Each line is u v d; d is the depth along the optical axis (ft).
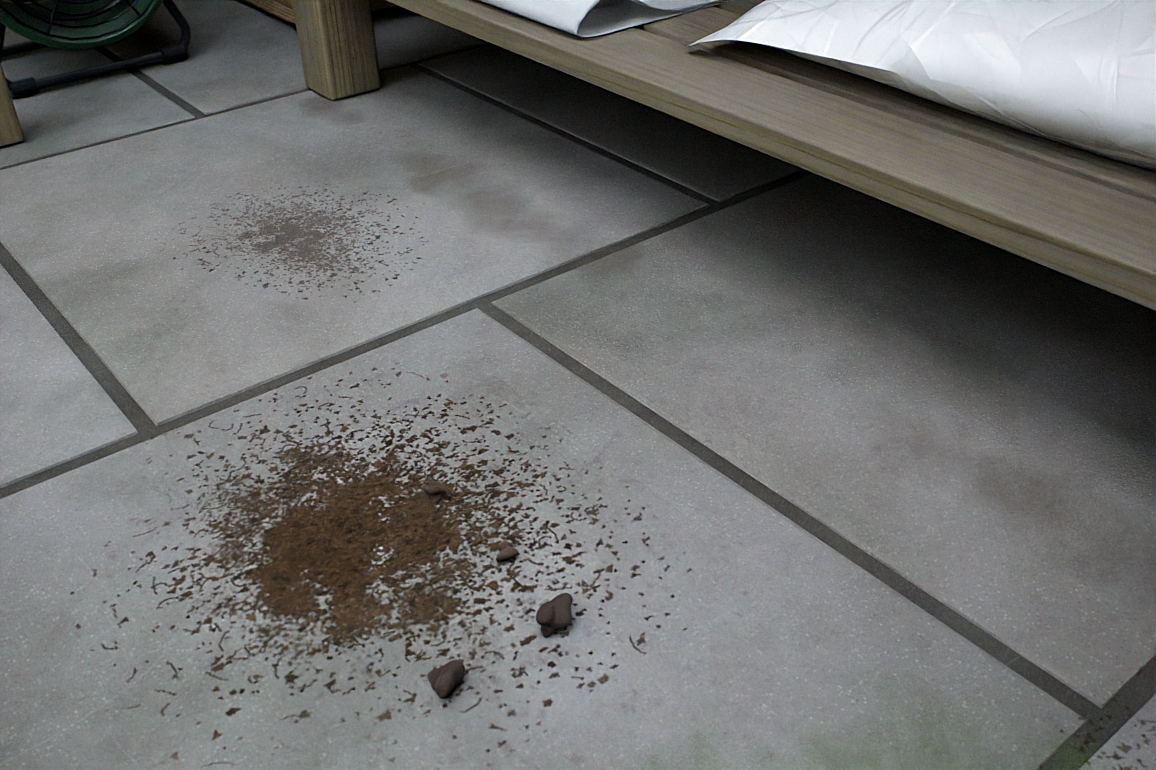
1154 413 2.072
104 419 2.115
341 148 3.181
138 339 2.348
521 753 1.478
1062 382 2.161
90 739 1.508
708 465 1.974
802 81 2.355
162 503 1.912
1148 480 1.914
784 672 1.583
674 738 1.493
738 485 1.928
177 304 2.467
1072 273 1.739
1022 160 1.976
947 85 2.037
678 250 2.639
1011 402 2.109
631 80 2.392
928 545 1.791
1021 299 2.423
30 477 1.985
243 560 1.785
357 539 1.820
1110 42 1.851
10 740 1.509
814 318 2.374
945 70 2.032
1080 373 2.185
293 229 2.749
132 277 2.573
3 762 1.480
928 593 1.712
